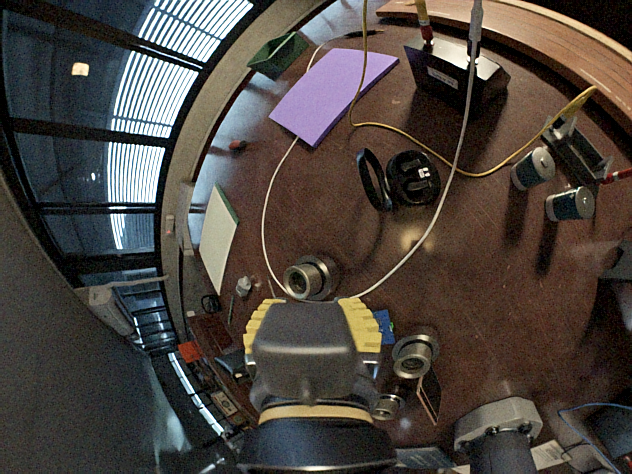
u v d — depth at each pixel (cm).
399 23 13.1
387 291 20.4
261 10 30.1
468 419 9.1
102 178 63.3
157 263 124.0
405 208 19.0
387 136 19.4
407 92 16.8
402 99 17.4
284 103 27.4
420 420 15.1
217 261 42.8
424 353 13.0
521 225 10.9
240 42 46.2
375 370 5.7
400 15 10.8
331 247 24.2
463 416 10.6
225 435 107.8
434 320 17.1
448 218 16.4
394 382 19.1
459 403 12.1
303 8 38.8
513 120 9.0
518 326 9.9
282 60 26.2
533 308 8.9
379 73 17.4
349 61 19.6
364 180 14.1
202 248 50.4
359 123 21.1
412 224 18.7
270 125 30.7
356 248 22.4
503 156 11.4
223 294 43.9
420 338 15.2
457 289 15.8
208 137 94.5
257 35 47.4
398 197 17.5
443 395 14.2
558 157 5.7
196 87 55.5
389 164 17.7
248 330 8.5
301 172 26.4
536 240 9.5
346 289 23.2
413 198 18.1
